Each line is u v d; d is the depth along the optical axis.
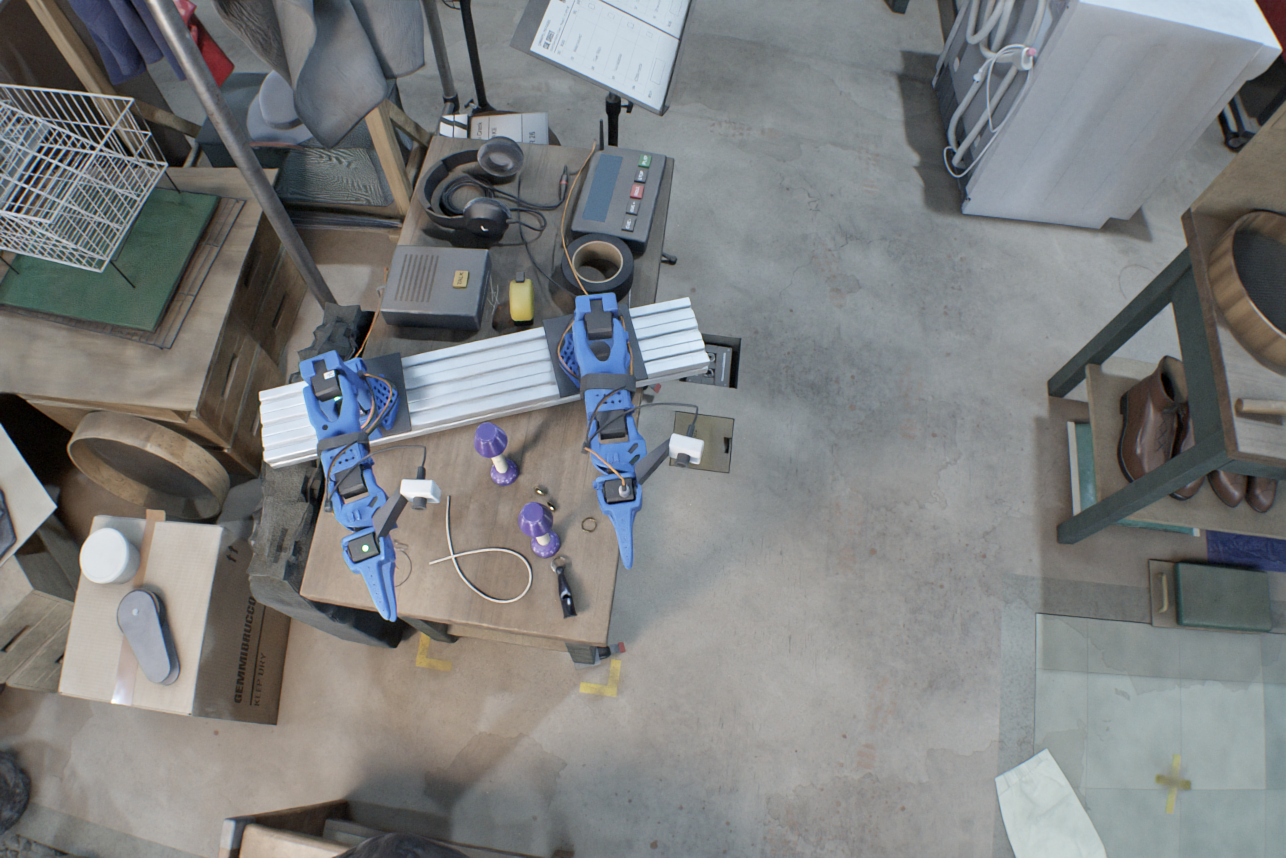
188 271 1.728
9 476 1.654
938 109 2.612
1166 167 2.121
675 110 2.575
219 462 2.004
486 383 1.218
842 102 2.608
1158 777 1.813
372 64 1.392
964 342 2.269
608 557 1.165
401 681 1.908
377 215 2.240
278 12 1.147
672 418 2.169
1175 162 2.094
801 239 2.389
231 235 1.769
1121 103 1.916
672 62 1.550
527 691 1.906
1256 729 1.849
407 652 1.935
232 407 1.896
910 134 2.563
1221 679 1.904
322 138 1.426
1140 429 1.818
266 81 1.963
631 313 1.265
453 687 1.906
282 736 1.850
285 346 2.237
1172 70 1.772
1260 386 1.341
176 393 1.615
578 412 1.247
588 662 1.791
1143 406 1.829
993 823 1.786
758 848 1.774
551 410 1.247
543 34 1.433
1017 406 2.197
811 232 2.400
